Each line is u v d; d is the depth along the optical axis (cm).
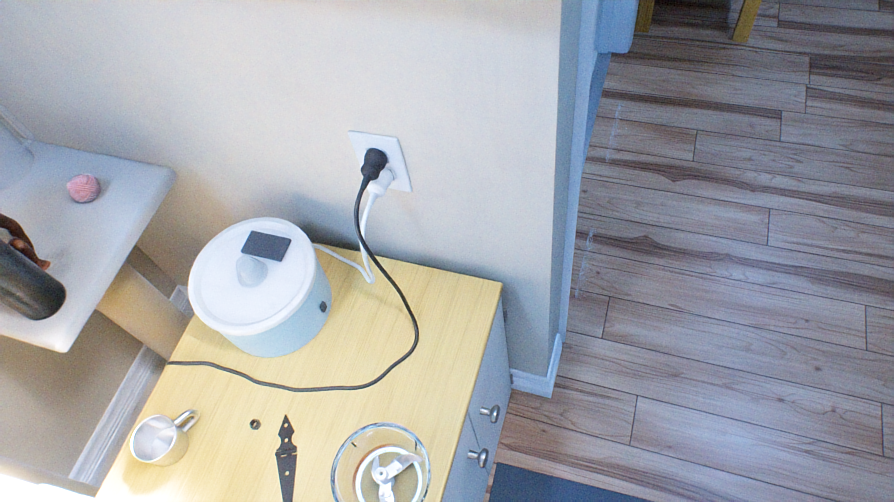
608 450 138.5
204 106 87.8
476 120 72.8
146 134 99.9
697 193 170.1
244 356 99.6
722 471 133.4
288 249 95.5
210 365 98.6
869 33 192.2
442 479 86.1
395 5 61.9
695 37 200.5
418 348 96.6
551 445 140.5
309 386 95.6
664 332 151.0
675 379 144.8
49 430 133.2
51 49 87.3
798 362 143.3
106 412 147.9
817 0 202.3
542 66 62.8
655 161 177.4
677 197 170.3
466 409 91.0
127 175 98.0
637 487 133.8
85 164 100.4
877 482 128.8
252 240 96.4
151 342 125.4
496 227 91.6
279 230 97.5
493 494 136.2
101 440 147.3
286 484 88.1
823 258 155.8
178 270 154.0
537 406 145.5
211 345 101.3
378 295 102.3
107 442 148.7
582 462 137.8
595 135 184.9
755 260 157.8
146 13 74.5
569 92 75.5
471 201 87.7
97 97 94.7
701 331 150.0
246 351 97.8
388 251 109.2
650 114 186.4
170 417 95.7
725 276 156.5
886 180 165.0
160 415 90.7
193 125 93.1
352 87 74.5
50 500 59.4
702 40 199.4
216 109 87.5
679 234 164.3
